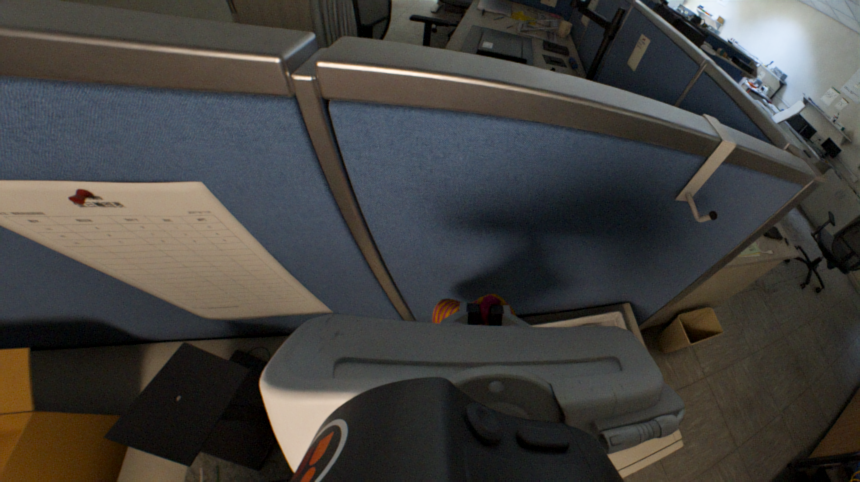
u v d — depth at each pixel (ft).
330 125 0.410
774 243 4.042
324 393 0.165
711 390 4.677
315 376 0.186
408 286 1.020
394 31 5.683
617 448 0.352
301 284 0.671
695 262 2.138
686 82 2.653
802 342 6.883
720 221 1.691
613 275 1.773
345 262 0.728
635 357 0.535
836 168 12.928
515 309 1.663
